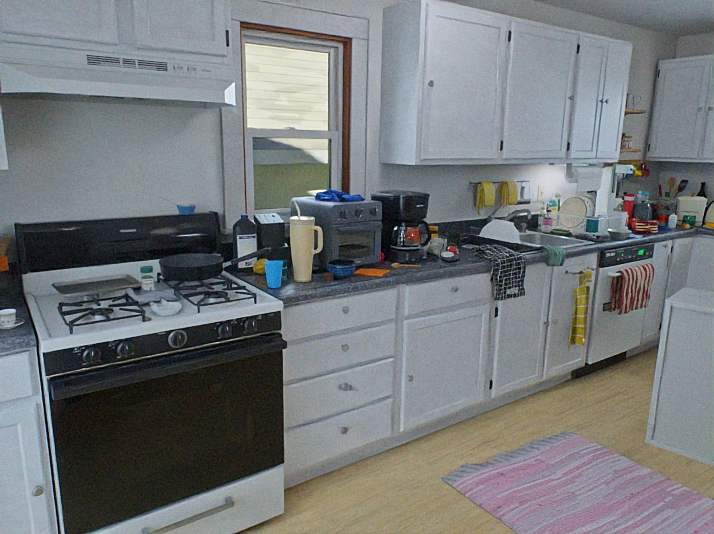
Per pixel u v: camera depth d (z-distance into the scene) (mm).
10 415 1609
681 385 2650
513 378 3018
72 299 1970
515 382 3029
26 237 1986
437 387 2672
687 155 4188
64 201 2122
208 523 1966
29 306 1856
